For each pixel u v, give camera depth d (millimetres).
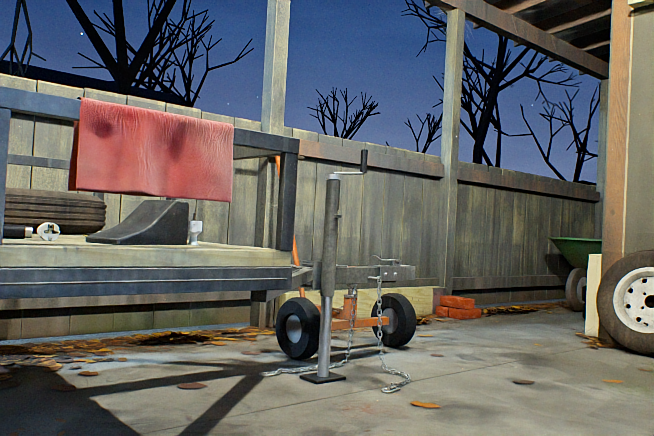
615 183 3240
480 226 4517
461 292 4374
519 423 1735
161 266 1140
